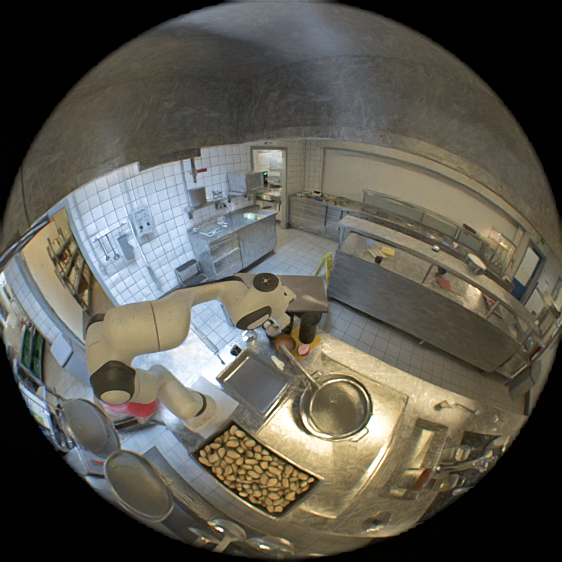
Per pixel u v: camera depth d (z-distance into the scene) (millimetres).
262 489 321
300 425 626
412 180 2650
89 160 240
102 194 1075
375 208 3524
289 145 3179
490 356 928
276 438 574
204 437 528
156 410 587
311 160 3772
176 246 2282
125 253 1577
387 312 1891
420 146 314
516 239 1127
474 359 1151
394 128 350
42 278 651
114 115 207
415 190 2727
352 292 2097
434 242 2424
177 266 2426
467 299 1214
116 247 1498
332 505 242
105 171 311
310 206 3811
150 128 378
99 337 200
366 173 3244
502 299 675
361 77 265
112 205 1250
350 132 429
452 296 1272
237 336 1020
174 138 493
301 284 2135
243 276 2258
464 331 1210
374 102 321
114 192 1200
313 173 3967
